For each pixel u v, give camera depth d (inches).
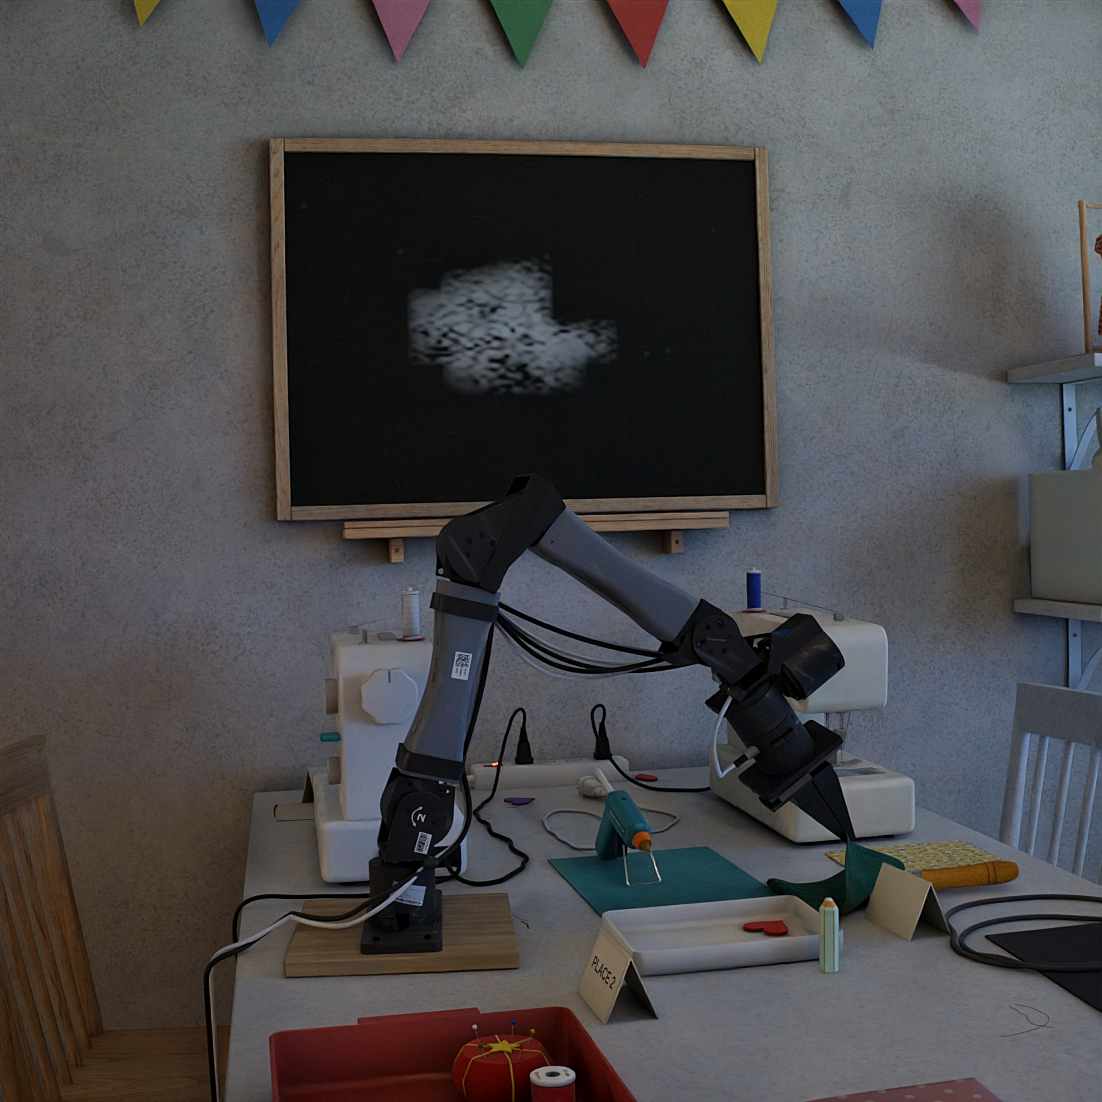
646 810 77.32
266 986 48.92
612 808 63.50
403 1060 39.87
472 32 88.19
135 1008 85.00
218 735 85.82
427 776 53.16
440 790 53.54
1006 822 84.77
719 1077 39.89
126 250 84.45
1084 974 46.82
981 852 64.93
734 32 91.39
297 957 50.22
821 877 61.93
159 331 84.89
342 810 63.36
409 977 49.78
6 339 83.19
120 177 84.31
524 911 58.07
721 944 49.58
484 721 88.85
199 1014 85.73
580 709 89.98
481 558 53.31
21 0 82.98
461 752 53.55
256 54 85.72
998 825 95.51
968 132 94.55
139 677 84.91
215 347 85.53
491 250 87.84
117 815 84.73
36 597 83.71
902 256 93.70
